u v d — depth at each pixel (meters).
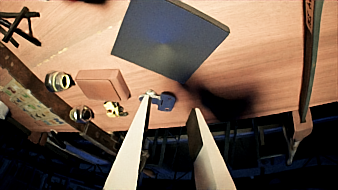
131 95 0.466
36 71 0.449
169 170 2.287
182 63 0.332
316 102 0.382
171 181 6.343
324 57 0.277
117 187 0.053
